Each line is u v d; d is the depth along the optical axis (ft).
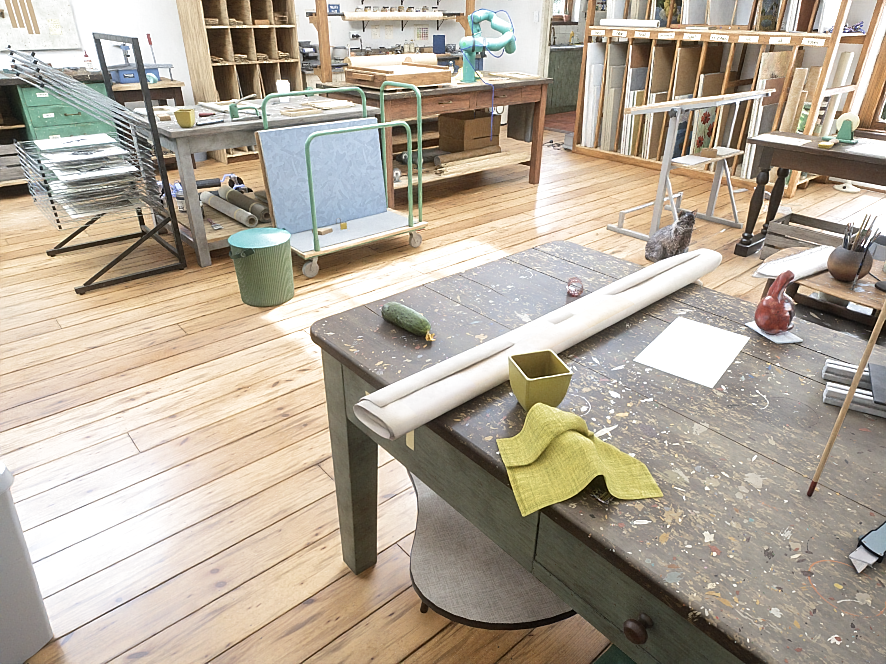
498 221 14.559
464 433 3.339
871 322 7.498
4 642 4.482
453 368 3.690
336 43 22.435
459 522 4.712
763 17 16.409
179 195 13.011
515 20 24.971
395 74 13.211
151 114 10.351
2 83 14.524
